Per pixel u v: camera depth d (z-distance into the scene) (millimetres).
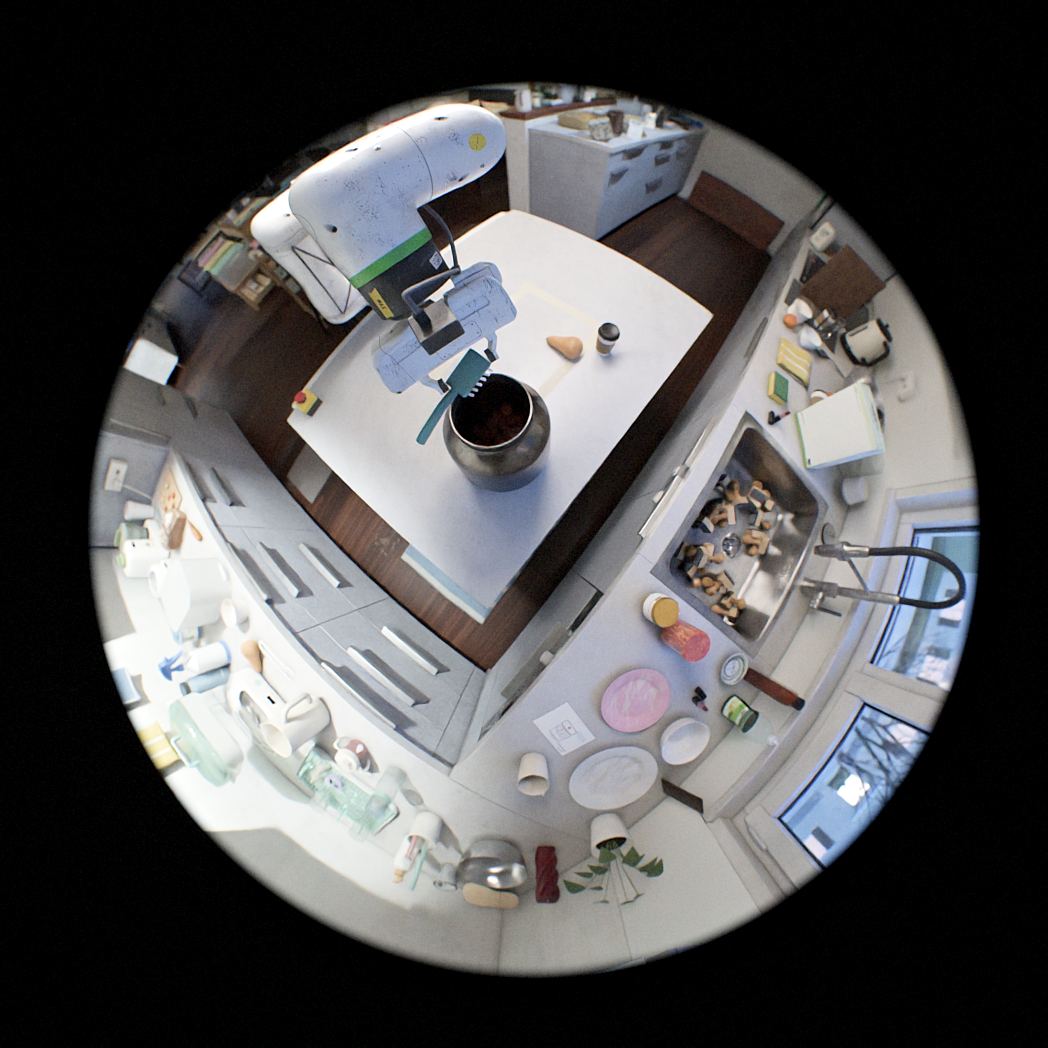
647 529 722
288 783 628
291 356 1636
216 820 291
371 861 559
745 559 866
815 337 660
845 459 536
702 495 681
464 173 159
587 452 797
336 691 666
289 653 665
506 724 661
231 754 372
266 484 1319
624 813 648
